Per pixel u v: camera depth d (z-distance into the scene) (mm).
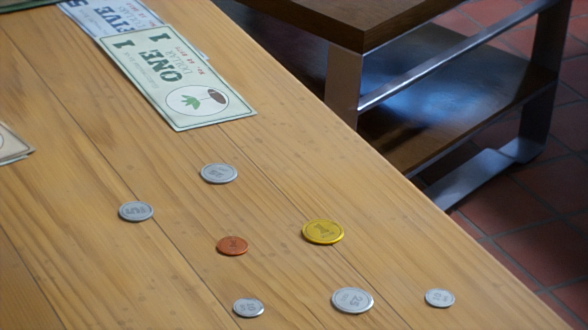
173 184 923
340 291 829
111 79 1043
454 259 867
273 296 824
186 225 882
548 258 2189
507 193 2347
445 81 2333
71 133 972
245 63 1077
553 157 2457
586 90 2682
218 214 895
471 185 2306
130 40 1093
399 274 850
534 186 2371
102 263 842
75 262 842
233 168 941
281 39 2433
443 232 892
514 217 2284
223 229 881
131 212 888
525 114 2466
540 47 2391
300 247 869
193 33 1116
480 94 2300
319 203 913
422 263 861
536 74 2373
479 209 2299
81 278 828
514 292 841
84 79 1040
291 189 926
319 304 820
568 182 2388
